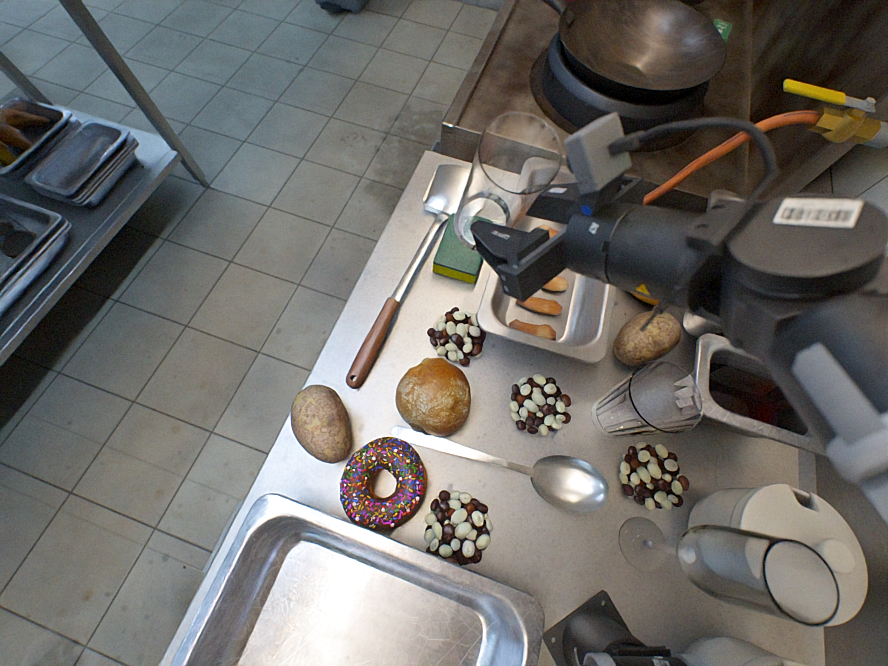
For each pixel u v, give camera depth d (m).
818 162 0.643
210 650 0.374
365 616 0.421
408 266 0.574
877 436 0.135
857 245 0.162
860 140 0.510
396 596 0.429
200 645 0.359
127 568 1.095
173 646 0.404
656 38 0.911
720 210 0.208
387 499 0.433
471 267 0.572
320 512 0.403
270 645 0.407
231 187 1.662
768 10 0.990
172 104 1.850
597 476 0.471
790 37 0.842
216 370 1.336
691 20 0.869
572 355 0.487
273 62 2.006
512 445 0.501
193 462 1.215
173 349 1.360
